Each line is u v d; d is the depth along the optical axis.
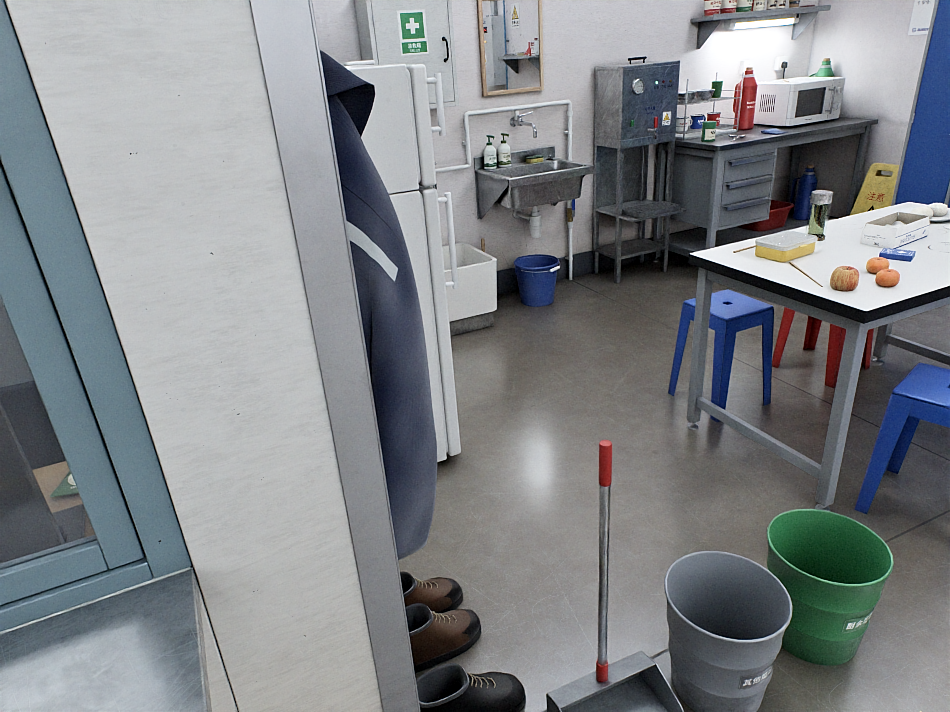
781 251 2.236
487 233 4.115
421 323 1.009
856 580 1.735
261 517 0.743
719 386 2.673
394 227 0.933
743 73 4.192
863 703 1.578
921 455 2.436
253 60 0.578
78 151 0.548
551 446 2.645
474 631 1.784
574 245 4.432
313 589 0.810
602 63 4.040
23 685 0.609
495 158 3.856
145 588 0.708
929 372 2.083
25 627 0.672
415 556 2.124
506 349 3.517
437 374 2.390
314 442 0.738
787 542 1.791
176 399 0.655
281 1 0.569
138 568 0.707
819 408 2.773
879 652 1.700
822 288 2.010
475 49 3.672
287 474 0.738
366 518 0.803
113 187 0.567
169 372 0.642
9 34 0.508
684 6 4.145
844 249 2.333
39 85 0.522
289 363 0.692
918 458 2.421
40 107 0.531
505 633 1.824
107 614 0.679
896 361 3.103
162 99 0.560
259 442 0.709
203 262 0.620
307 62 0.594
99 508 0.672
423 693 1.557
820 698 1.595
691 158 4.202
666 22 4.130
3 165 0.534
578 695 1.528
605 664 1.541
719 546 2.075
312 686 0.865
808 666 1.675
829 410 2.754
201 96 0.571
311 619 0.825
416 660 1.712
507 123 3.910
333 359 0.709
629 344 3.469
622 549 2.090
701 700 1.549
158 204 0.586
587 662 1.723
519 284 4.054
